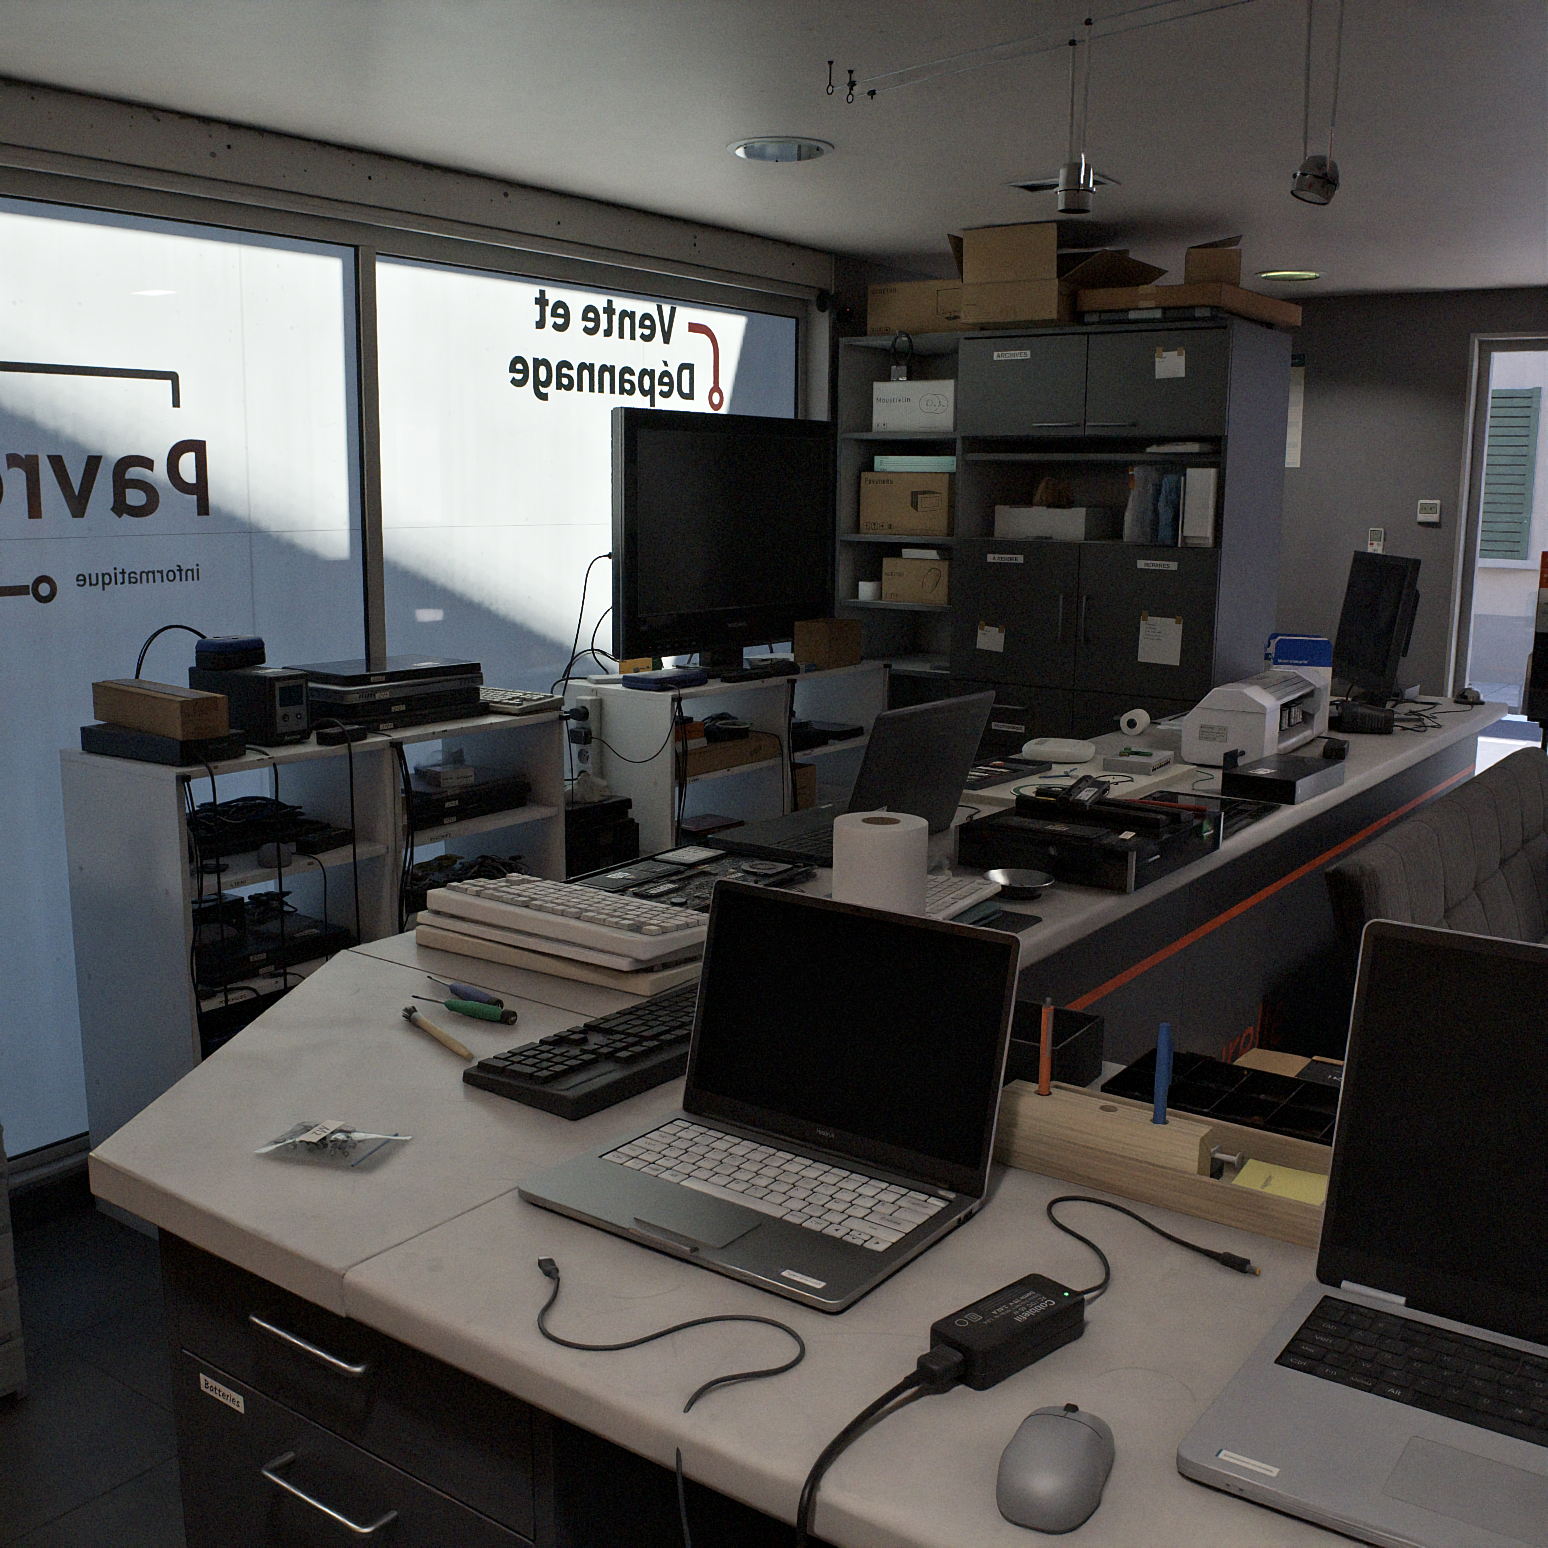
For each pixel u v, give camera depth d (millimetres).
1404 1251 1086
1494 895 3593
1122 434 4442
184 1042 2906
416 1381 1179
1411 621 3894
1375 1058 1105
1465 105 2890
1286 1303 1114
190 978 2873
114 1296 2854
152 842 2873
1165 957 2620
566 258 4119
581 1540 1140
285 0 2358
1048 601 4651
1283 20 2403
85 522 3081
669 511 4092
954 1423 968
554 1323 1081
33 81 2815
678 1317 1092
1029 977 2201
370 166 3475
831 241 4721
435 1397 1169
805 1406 985
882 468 5096
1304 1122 1413
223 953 2904
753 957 1407
